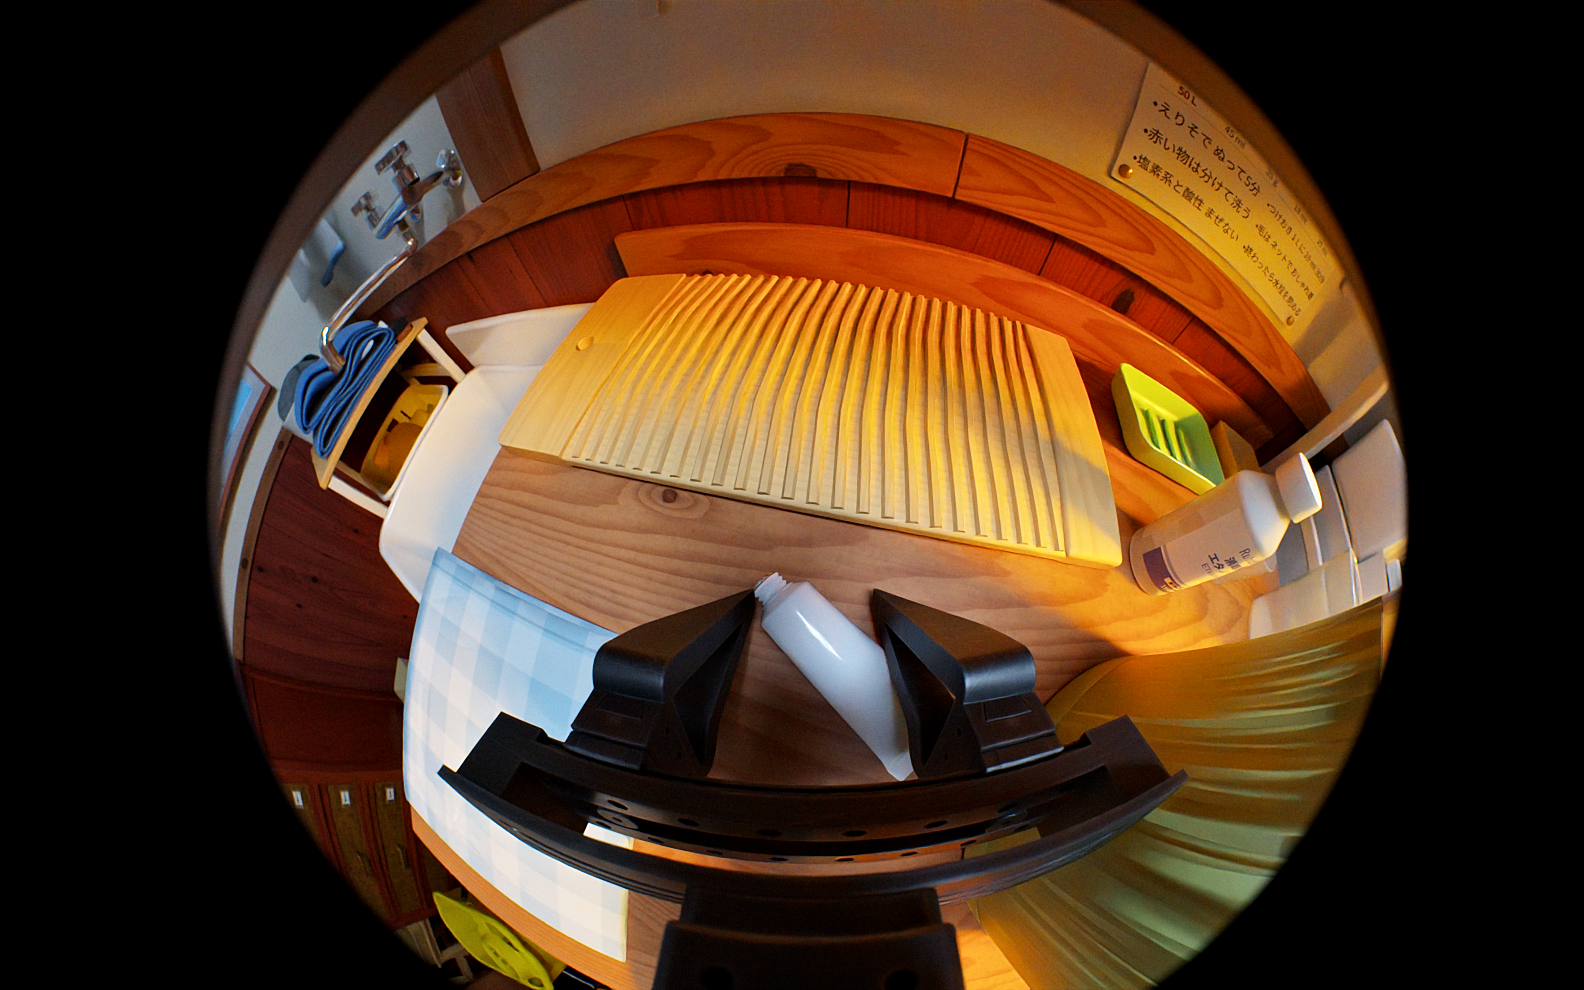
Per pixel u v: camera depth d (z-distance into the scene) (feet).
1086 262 0.522
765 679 0.431
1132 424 0.548
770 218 0.686
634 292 0.751
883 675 0.375
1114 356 0.668
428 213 0.504
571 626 0.446
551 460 0.565
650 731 0.179
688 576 0.493
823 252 0.714
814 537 0.517
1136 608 0.440
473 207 0.569
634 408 0.580
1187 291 0.394
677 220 0.713
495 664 0.403
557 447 0.538
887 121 0.388
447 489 1.437
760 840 0.166
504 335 1.164
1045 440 0.542
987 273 0.636
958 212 0.556
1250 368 0.412
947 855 0.300
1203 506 0.311
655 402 0.584
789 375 0.591
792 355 0.618
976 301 0.717
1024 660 0.205
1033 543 0.461
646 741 0.171
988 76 0.247
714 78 0.347
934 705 0.294
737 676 0.432
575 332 0.693
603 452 0.531
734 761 0.380
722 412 0.568
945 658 0.234
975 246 0.620
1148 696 0.224
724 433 0.546
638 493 0.553
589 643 0.436
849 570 0.495
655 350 0.649
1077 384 0.597
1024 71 0.202
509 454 0.602
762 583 0.418
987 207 0.501
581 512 0.539
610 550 0.510
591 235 0.757
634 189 0.593
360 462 1.460
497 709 0.368
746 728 0.401
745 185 0.604
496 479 0.575
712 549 0.511
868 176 0.517
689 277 0.781
